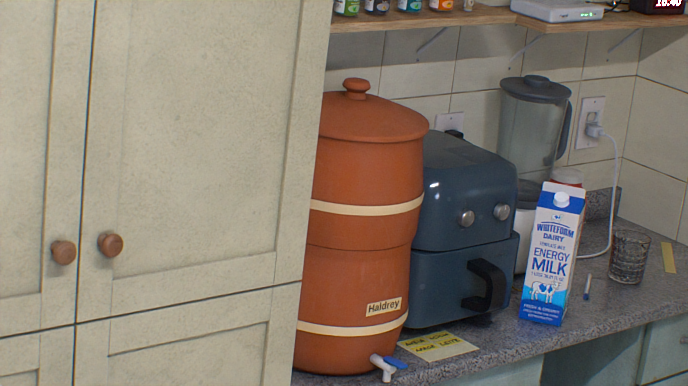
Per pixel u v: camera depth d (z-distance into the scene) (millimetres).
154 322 2121
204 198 2121
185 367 2196
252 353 2276
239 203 2167
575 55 3242
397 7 2737
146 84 1995
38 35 1861
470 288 2709
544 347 2744
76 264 2000
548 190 2781
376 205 2375
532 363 2786
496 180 2676
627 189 3466
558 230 2754
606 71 3330
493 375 2719
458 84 3029
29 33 1851
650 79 3377
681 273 3165
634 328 3035
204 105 2070
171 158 2061
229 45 2065
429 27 2720
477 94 3075
